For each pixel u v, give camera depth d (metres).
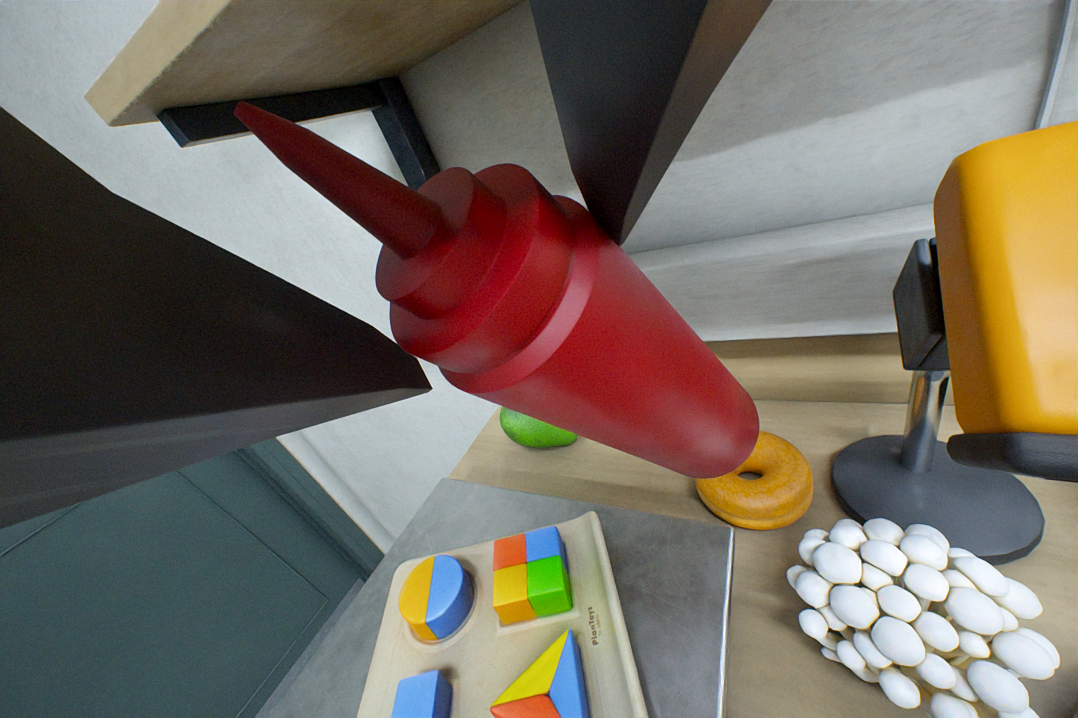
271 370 0.055
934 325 0.194
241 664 1.119
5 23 0.618
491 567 0.319
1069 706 0.216
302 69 0.286
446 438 0.839
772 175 0.338
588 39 0.056
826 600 0.229
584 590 0.285
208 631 1.060
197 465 1.044
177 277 0.054
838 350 0.380
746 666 0.267
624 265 0.095
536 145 0.403
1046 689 0.224
